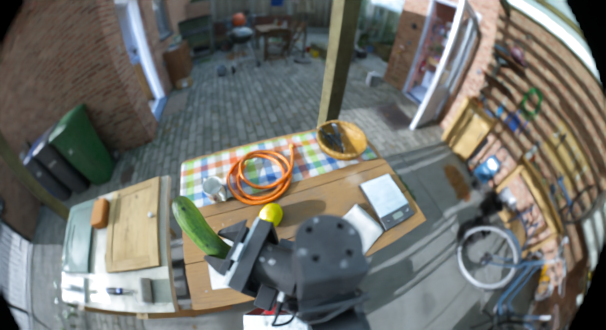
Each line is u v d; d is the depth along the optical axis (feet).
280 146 2.803
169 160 6.106
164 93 9.323
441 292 3.303
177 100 8.956
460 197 5.329
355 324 0.408
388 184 2.326
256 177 2.426
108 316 2.170
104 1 1.926
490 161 5.101
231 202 2.176
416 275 3.772
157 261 1.708
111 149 5.876
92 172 4.400
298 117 7.840
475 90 5.492
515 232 3.471
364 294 0.448
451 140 6.870
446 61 4.802
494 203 4.516
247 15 16.306
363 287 3.727
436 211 5.023
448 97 7.269
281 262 0.630
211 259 0.719
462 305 2.841
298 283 0.468
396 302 3.372
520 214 3.619
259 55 13.641
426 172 6.113
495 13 2.392
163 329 2.584
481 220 3.539
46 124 2.634
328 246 0.451
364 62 13.776
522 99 2.854
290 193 2.293
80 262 1.298
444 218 4.833
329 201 2.234
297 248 0.448
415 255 4.151
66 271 1.041
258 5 16.322
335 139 2.802
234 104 8.466
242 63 12.367
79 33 1.855
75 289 0.912
